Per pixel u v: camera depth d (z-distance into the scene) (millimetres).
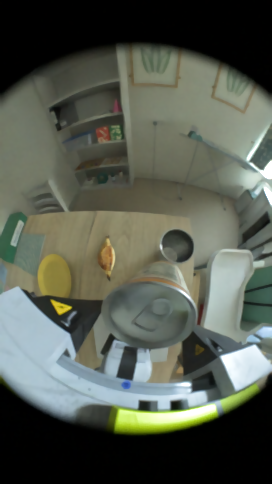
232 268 287
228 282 269
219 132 510
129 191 1432
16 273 301
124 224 377
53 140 557
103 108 467
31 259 331
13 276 292
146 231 364
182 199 1354
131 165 1173
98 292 292
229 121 318
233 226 1172
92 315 54
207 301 246
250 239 762
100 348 193
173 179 1470
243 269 277
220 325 204
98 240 358
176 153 1036
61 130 500
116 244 350
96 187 1458
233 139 490
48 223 404
